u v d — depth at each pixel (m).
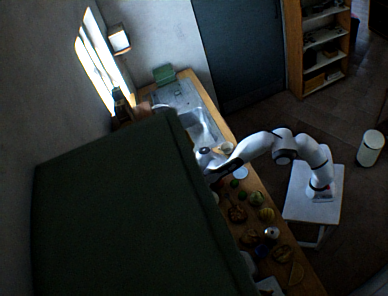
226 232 0.262
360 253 1.609
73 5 1.146
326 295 0.885
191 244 0.258
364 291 1.117
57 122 0.595
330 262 1.663
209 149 1.391
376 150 1.992
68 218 0.310
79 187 0.351
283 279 1.039
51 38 0.728
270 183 2.449
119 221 0.297
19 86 0.449
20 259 0.236
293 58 2.884
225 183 1.587
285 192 2.327
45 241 0.282
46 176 0.382
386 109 2.654
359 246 1.664
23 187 0.341
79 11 1.249
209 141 2.097
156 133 0.401
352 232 1.794
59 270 0.245
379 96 2.839
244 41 2.703
